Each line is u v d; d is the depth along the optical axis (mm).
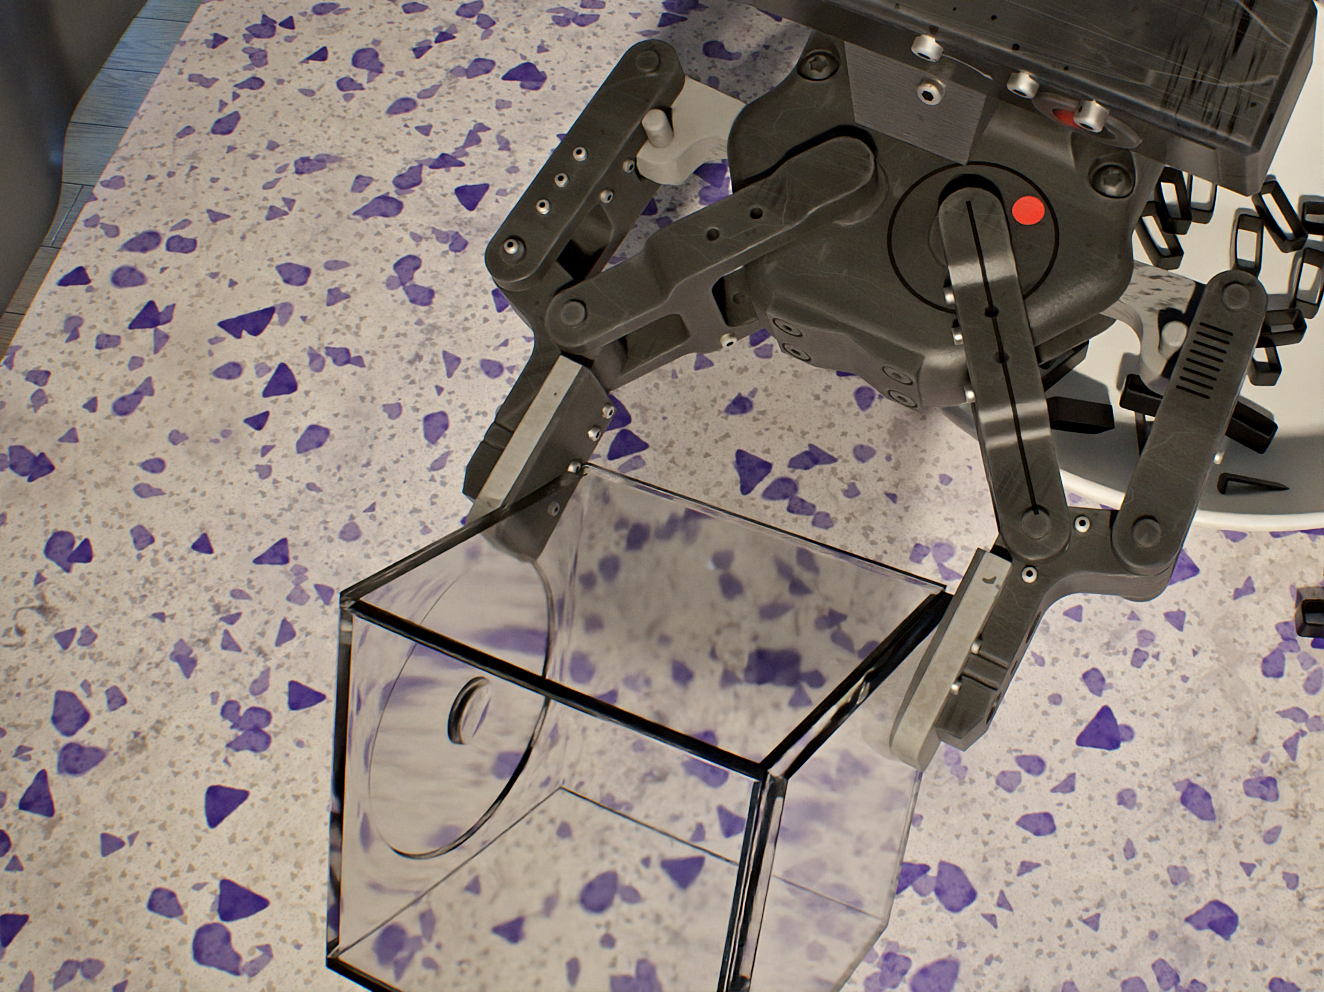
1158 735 448
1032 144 317
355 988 383
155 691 426
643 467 487
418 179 549
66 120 549
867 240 314
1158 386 311
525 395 314
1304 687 461
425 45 591
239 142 553
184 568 450
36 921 383
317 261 524
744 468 490
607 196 327
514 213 323
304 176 546
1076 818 431
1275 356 514
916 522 484
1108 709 452
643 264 316
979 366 297
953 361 305
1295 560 487
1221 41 239
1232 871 425
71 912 385
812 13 270
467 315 516
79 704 421
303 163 550
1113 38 243
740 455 493
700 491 484
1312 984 406
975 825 427
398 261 527
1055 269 309
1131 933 412
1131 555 286
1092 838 427
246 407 486
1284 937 414
